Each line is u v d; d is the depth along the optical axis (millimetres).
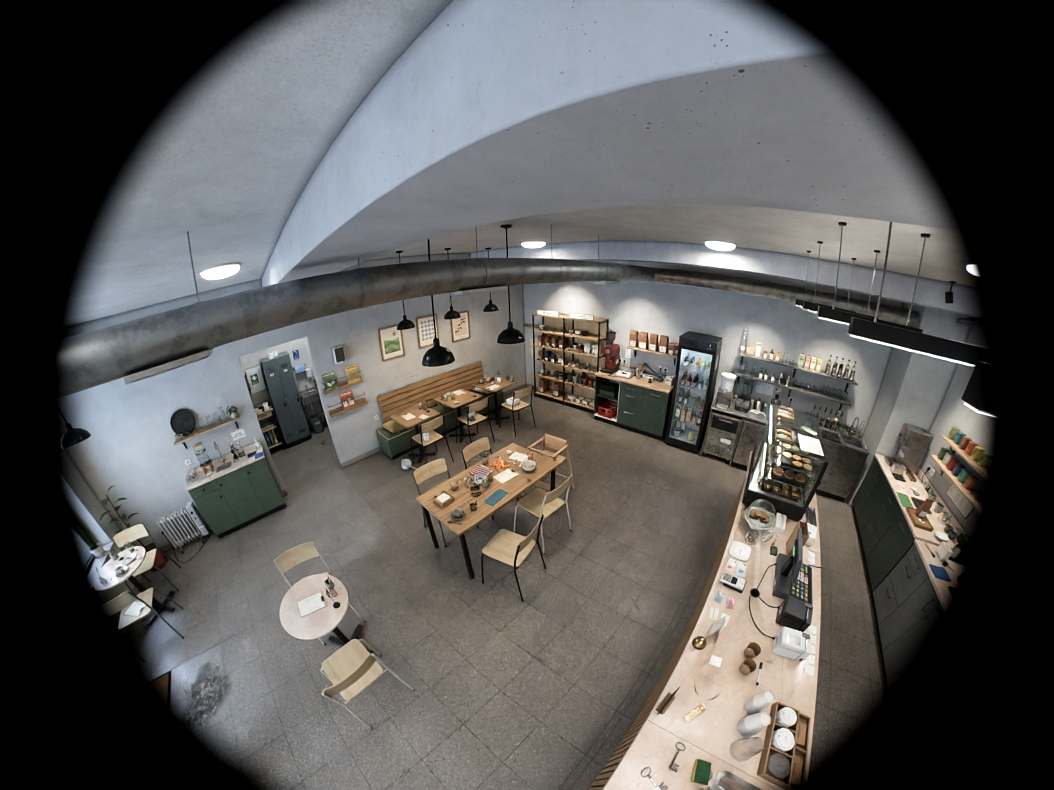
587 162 370
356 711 1465
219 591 2129
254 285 2927
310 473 4419
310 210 776
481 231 2770
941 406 1837
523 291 6785
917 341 515
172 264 1042
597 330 5901
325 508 3683
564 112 224
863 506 2519
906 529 1560
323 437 5563
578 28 160
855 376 2978
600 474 4406
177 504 2526
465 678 1852
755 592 1456
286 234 1156
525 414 6306
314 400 5477
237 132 358
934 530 1360
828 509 2986
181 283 1583
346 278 1335
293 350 5168
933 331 1767
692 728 834
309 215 794
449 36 238
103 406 1718
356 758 1151
